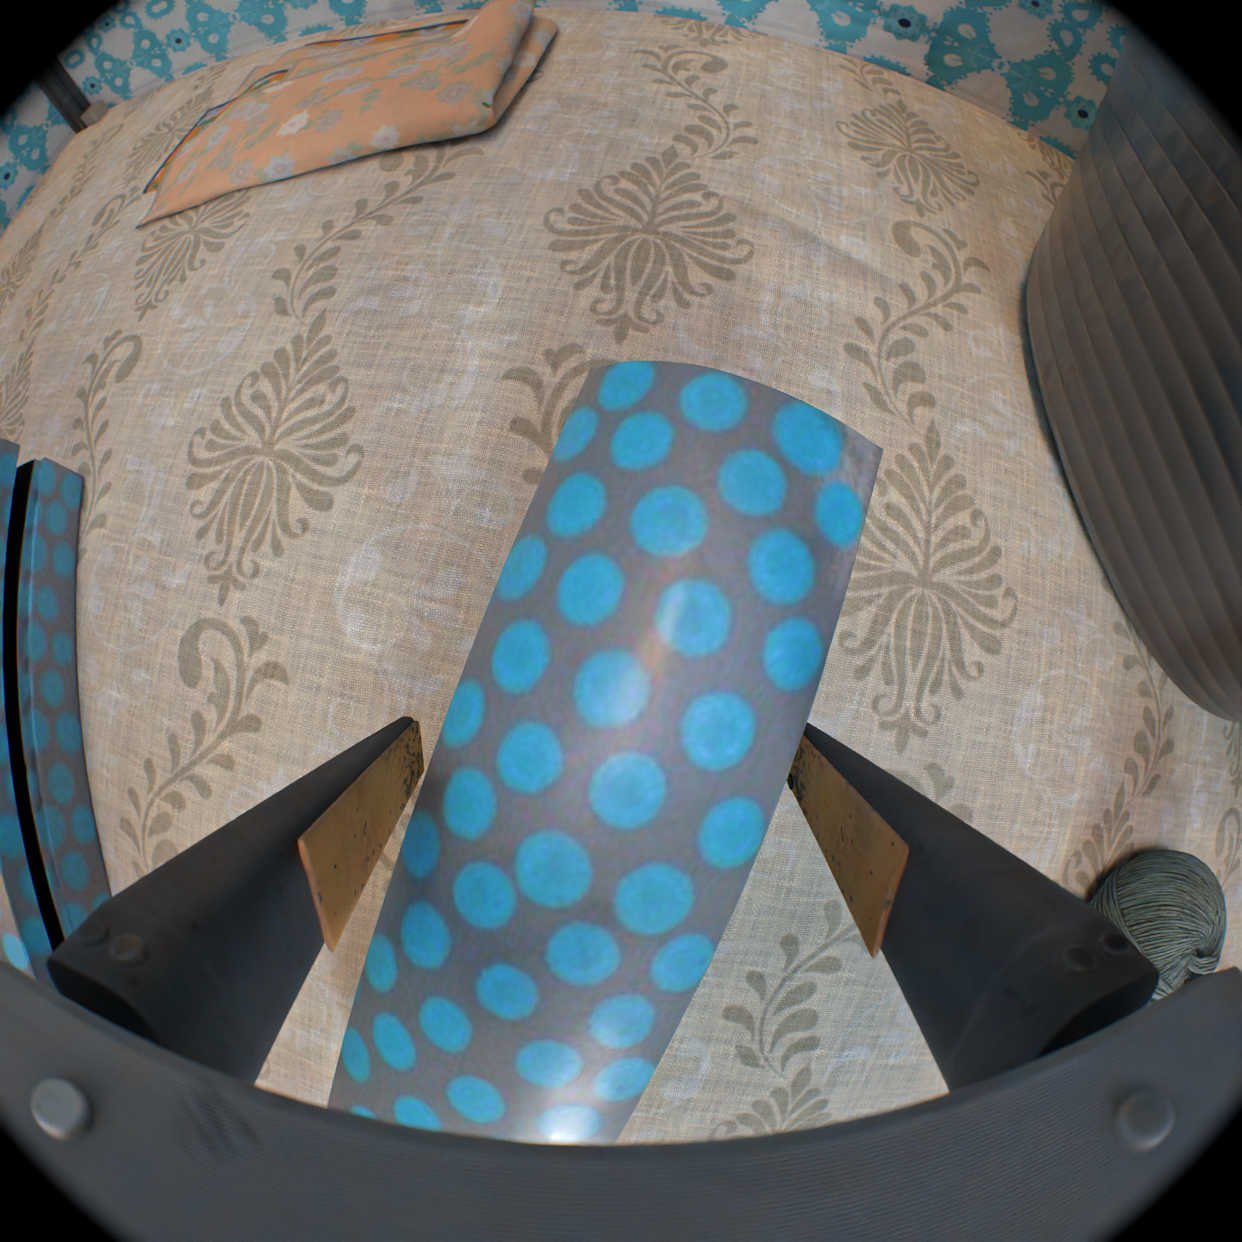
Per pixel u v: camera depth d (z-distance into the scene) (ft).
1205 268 0.227
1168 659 0.502
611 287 0.605
